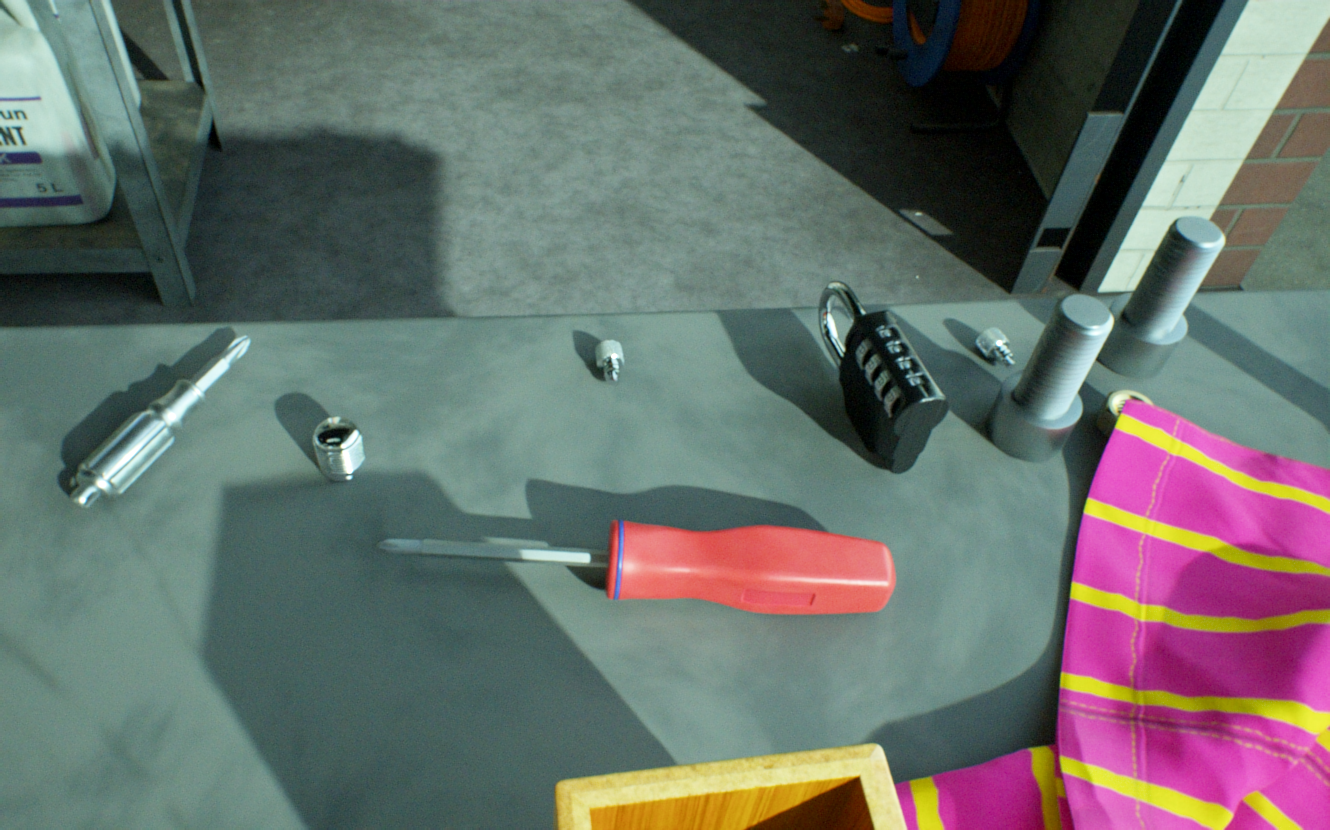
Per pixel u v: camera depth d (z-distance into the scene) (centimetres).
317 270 155.1
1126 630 37.8
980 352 46.7
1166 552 40.2
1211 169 150.8
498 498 39.7
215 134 171.5
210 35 190.1
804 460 42.0
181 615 35.8
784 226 170.1
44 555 36.8
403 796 32.5
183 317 147.2
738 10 210.6
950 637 37.5
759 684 35.8
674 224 168.3
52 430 40.1
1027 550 40.1
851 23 210.8
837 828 25.2
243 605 36.2
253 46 189.2
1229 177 152.3
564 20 203.3
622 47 199.1
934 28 179.7
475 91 186.5
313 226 161.0
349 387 42.6
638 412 43.0
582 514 39.6
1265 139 148.2
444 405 42.4
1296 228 179.4
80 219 141.2
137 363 42.5
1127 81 141.0
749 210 172.0
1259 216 158.5
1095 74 164.5
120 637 35.1
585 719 34.5
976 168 183.7
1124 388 46.0
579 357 44.6
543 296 155.6
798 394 44.3
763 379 44.7
